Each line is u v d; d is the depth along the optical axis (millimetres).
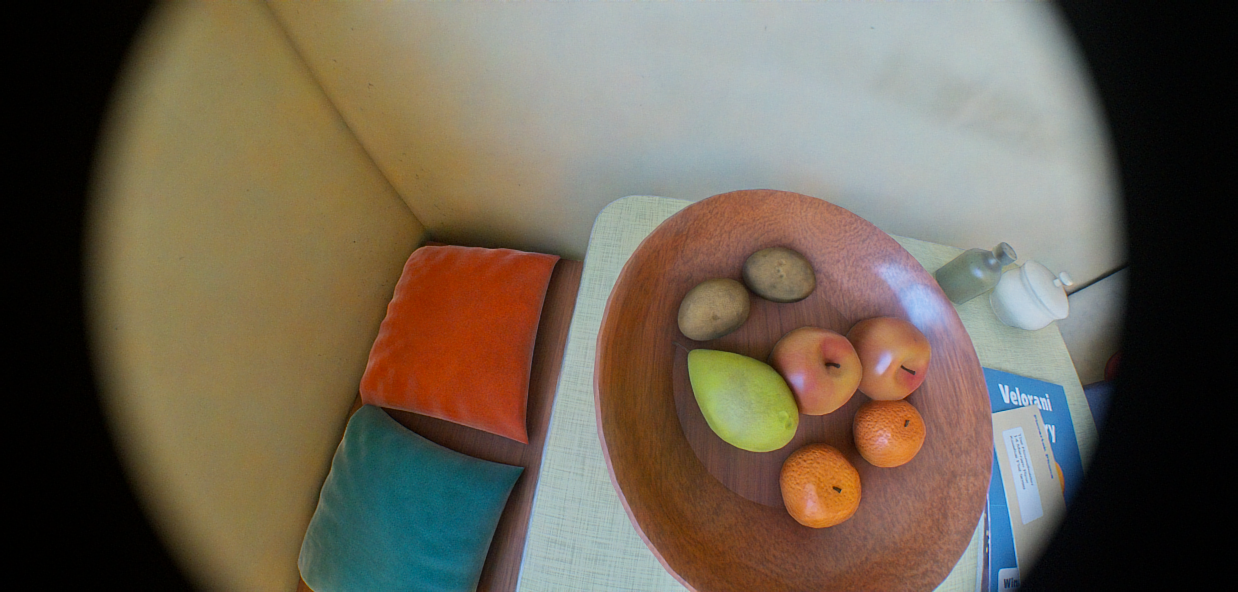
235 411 266
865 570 116
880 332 180
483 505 345
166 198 182
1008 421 174
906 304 213
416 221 662
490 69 329
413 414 474
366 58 316
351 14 261
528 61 317
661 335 233
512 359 461
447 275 518
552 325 569
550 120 390
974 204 332
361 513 307
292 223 355
